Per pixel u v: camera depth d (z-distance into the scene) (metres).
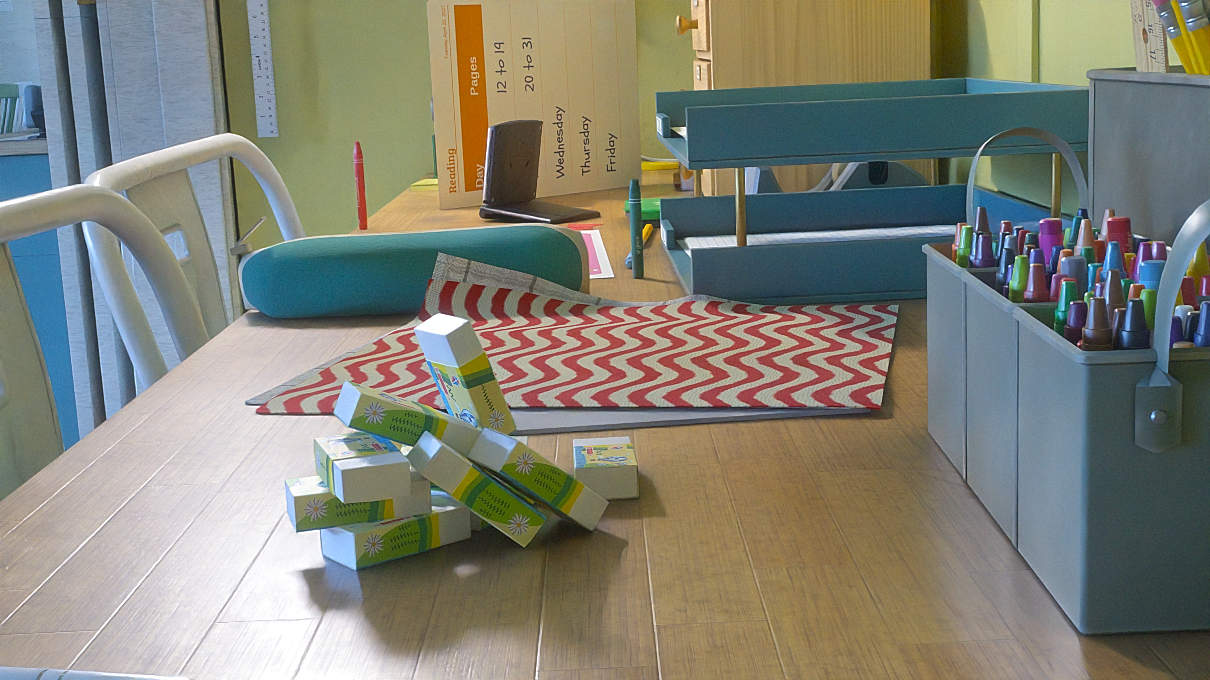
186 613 0.453
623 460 0.551
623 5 1.714
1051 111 0.909
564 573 0.473
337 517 0.490
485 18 1.592
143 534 0.531
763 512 0.524
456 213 1.540
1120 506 0.399
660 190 1.683
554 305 0.929
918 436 0.613
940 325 0.581
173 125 2.036
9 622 0.452
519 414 0.671
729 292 0.924
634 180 1.046
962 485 0.545
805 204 1.226
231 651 0.422
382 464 0.473
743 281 0.923
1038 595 0.436
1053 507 0.427
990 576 0.453
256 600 0.461
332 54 2.050
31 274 2.733
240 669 0.410
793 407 0.658
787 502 0.534
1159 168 0.590
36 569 0.499
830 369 0.722
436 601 0.454
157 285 1.011
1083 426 0.396
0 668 0.388
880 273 0.924
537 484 0.497
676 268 1.065
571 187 1.693
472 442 0.512
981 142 0.912
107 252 1.158
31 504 0.575
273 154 2.073
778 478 0.564
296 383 0.761
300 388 0.744
